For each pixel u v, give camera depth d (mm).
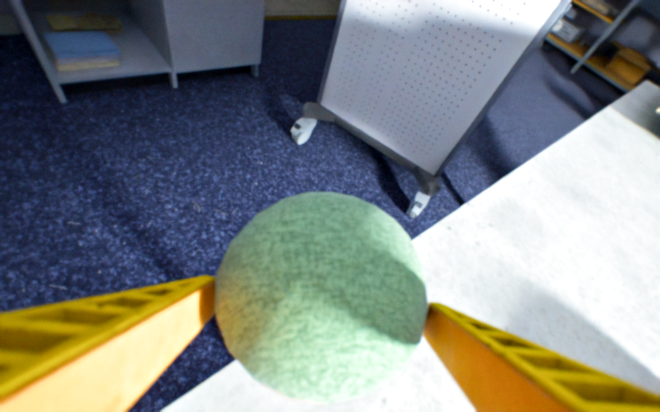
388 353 83
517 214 345
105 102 1272
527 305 272
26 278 837
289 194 1270
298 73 1822
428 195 1297
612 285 321
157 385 784
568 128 2509
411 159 1327
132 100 1322
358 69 1199
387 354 83
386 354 83
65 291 845
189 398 166
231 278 87
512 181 381
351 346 78
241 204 1174
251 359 81
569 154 471
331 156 1481
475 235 305
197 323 88
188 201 1116
